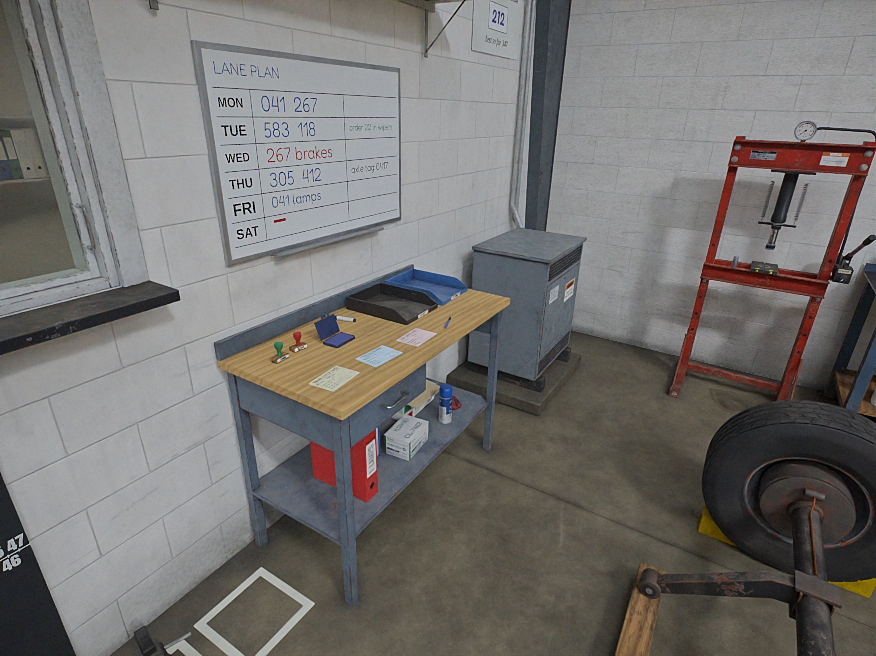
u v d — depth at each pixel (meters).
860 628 1.902
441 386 2.466
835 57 2.964
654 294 3.966
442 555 2.164
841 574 1.986
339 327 2.110
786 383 3.268
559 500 2.489
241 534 2.145
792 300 3.484
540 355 3.161
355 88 2.082
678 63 3.382
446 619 1.892
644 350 4.106
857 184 2.756
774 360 3.667
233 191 1.708
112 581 1.681
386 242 2.539
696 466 2.760
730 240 3.564
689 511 2.443
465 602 1.960
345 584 1.895
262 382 1.705
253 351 1.884
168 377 1.682
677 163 3.581
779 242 3.413
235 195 1.718
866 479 1.836
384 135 2.306
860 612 1.964
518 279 3.022
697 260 3.720
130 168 1.429
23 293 1.315
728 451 2.068
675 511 2.441
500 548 2.206
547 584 2.044
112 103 1.353
